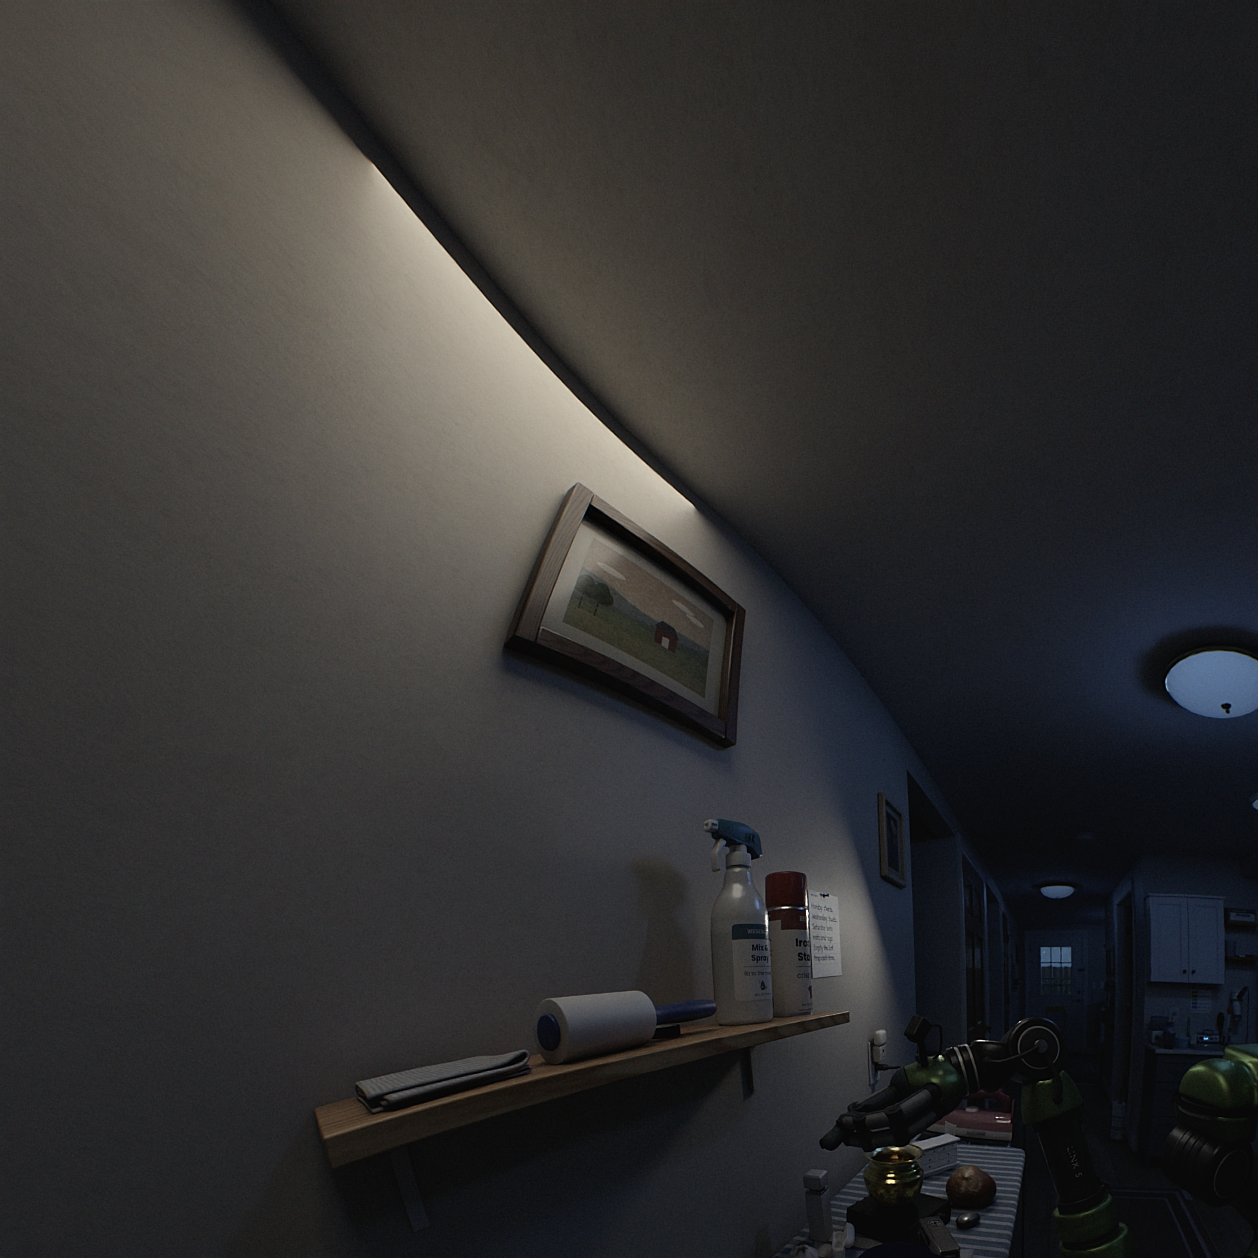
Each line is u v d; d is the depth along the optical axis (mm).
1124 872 3453
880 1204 778
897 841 1375
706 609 472
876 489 388
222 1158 87
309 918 149
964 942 2443
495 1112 225
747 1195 727
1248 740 1099
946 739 1474
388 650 128
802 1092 897
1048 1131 504
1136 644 785
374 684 132
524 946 358
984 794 2018
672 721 489
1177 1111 658
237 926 93
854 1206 810
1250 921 2563
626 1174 493
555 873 380
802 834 846
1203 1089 594
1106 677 973
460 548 128
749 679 621
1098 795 1912
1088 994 7427
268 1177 121
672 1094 569
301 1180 148
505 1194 342
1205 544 364
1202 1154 584
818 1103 962
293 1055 148
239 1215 94
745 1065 720
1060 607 707
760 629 616
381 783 179
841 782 993
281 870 117
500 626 216
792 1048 857
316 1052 168
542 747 326
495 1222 328
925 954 2488
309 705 92
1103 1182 514
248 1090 110
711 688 534
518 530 164
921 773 1660
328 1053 179
